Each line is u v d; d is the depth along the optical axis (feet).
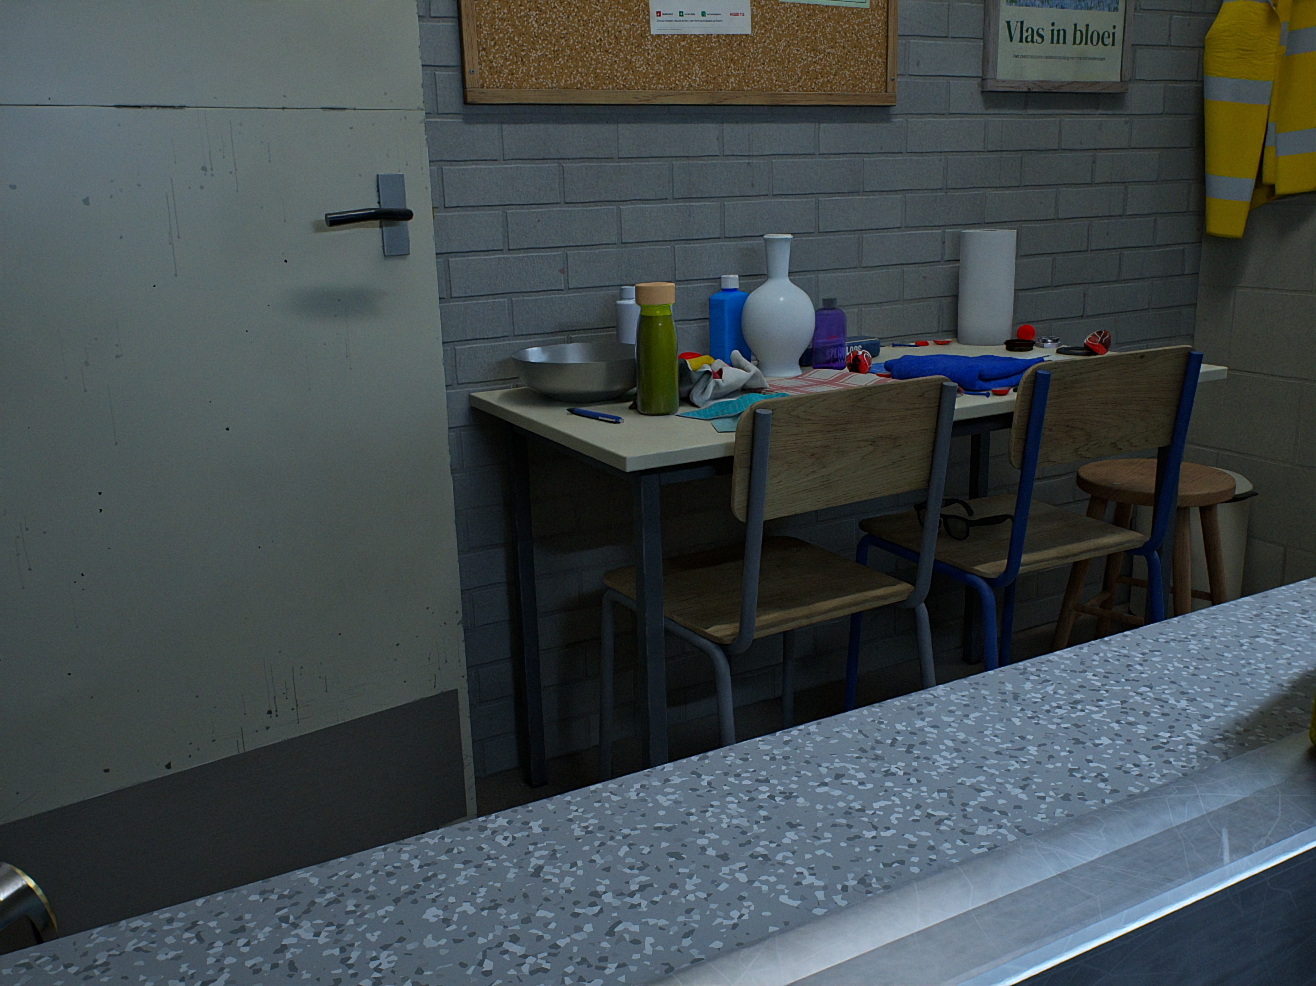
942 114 7.976
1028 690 1.341
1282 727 1.235
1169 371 6.343
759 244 7.494
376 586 6.108
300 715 5.987
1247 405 9.335
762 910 0.952
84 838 5.452
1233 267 9.269
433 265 5.967
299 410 5.691
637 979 0.874
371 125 5.644
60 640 5.234
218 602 5.627
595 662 7.552
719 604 5.980
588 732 7.636
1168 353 6.290
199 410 5.410
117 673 5.408
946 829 1.062
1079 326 9.019
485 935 0.930
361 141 5.629
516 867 1.022
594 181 6.866
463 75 6.343
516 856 1.039
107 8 4.888
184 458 5.409
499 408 6.314
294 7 5.332
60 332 5.006
